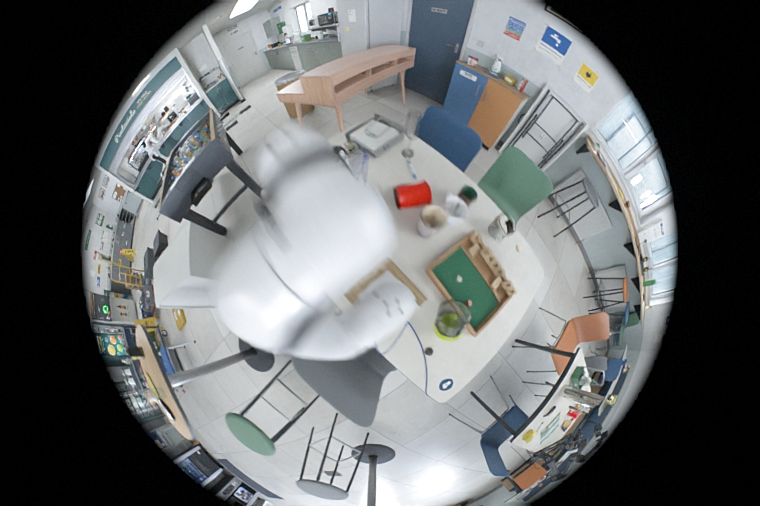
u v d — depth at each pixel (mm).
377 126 672
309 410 975
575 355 419
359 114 1757
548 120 827
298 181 96
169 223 1430
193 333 1066
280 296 90
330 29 1192
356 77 895
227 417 330
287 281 90
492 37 482
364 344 241
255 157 1615
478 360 471
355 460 788
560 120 701
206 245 700
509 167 758
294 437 849
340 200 95
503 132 1337
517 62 577
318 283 99
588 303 1137
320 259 94
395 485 602
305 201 93
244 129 1824
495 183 903
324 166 101
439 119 735
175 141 1440
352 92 915
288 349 125
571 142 738
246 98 2255
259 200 108
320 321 205
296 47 1573
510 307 516
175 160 727
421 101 1874
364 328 240
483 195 629
